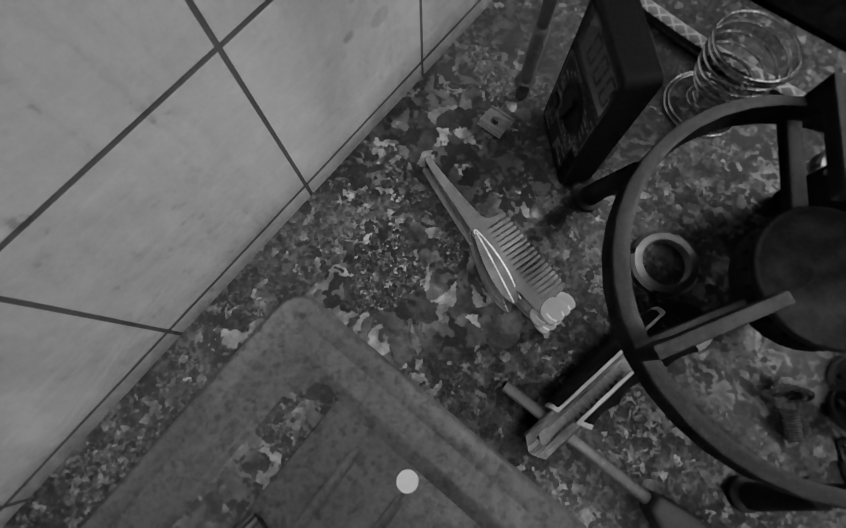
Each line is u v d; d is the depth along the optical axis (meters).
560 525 0.299
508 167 0.375
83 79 0.167
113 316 0.264
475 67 0.402
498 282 0.331
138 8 0.168
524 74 0.362
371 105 0.357
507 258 0.336
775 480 0.234
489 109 0.382
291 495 0.314
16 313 0.208
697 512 0.304
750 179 0.369
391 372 0.328
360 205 0.368
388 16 0.300
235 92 0.232
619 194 0.288
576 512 0.305
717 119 0.291
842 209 0.296
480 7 0.408
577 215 0.363
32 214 0.184
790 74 0.315
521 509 0.304
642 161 0.284
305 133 0.307
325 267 0.354
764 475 0.234
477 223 0.344
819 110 0.281
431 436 0.317
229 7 0.198
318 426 0.326
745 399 0.323
